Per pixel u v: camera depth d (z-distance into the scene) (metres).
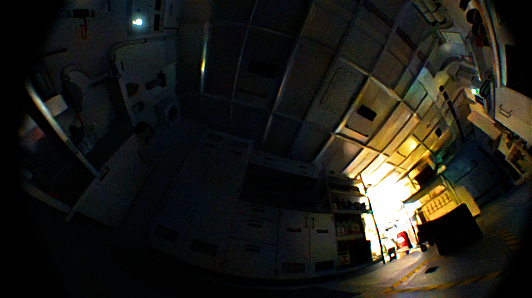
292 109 1.761
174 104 1.403
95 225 0.314
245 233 1.080
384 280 0.479
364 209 1.813
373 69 1.207
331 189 1.864
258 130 2.028
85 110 0.312
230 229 1.082
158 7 0.472
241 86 1.557
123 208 0.619
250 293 0.536
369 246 1.368
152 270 0.343
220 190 1.320
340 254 1.209
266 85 1.546
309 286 0.790
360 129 1.887
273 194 1.823
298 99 1.655
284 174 2.108
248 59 1.318
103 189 0.424
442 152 1.979
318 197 2.243
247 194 1.872
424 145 1.910
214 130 1.931
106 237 0.315
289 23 1.015
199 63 1.283
